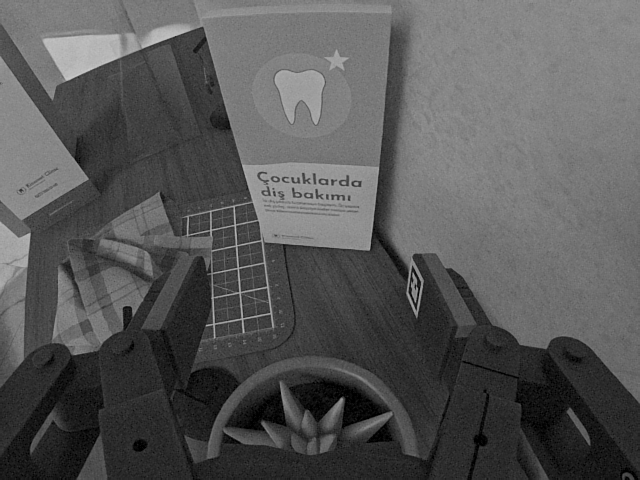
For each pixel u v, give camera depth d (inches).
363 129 8.67
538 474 8.66
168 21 50.60
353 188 10.45
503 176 6.49
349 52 7.06
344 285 12.32
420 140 8.88
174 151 17.45
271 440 6.99
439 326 3.55
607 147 4.12
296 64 7.47
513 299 7.57
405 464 2.07
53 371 2.60
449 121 7.42
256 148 9.69
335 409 6.88
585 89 4.09
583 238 5.10
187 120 18.86
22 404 2.28
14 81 10.82
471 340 2.98
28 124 12.10
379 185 12.65
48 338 12.13
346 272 12.60
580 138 4.49
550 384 2.69
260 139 9.40
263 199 11.45
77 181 15.04
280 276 12.67
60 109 22.09
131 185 16.41
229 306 12.19
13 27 40.80
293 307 12.05
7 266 51.21
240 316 11.94
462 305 3.48
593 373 2.51
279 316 11.81
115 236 13.82
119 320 11.19
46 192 14.39
